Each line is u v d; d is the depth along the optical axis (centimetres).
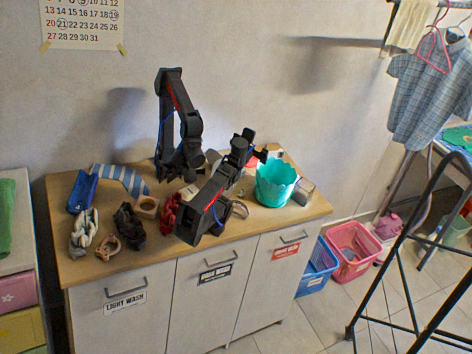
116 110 149.8
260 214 158.5
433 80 191.8
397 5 153.4
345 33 186.9
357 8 181.6
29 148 141.3
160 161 129.8
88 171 154.9
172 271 141.7
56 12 120.8
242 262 162.4
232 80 169.0
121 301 136.7
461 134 276.4
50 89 133.2
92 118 146.8
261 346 212.1
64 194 142.7
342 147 240.1
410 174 308.1
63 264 120.5
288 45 173.6
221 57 159.7
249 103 181.4
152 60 145.5
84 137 149.6
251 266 168.4
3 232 115.3
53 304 192.1
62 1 119.9
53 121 140.0
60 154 148.7
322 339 224.0
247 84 174.5
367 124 239.4
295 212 164.5
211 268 153.4
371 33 195.7
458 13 221.7
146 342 160.1
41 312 127.3
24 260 113.9
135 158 166.9
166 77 135.2
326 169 245.2
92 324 136.0
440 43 183.7
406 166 257.6
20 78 126.6
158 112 159.6
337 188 265.1
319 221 175.3
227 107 176.2
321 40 181.7
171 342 170.2
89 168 156.4
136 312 144.9
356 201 289.1
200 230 116.0
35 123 137.2
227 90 170.7
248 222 153.2
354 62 201.6
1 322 120.3
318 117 212.3
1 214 120.5
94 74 137.7
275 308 204.4
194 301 160.8
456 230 292.2
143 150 166.6
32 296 120.5
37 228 162.5
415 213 172.2
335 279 258.8
